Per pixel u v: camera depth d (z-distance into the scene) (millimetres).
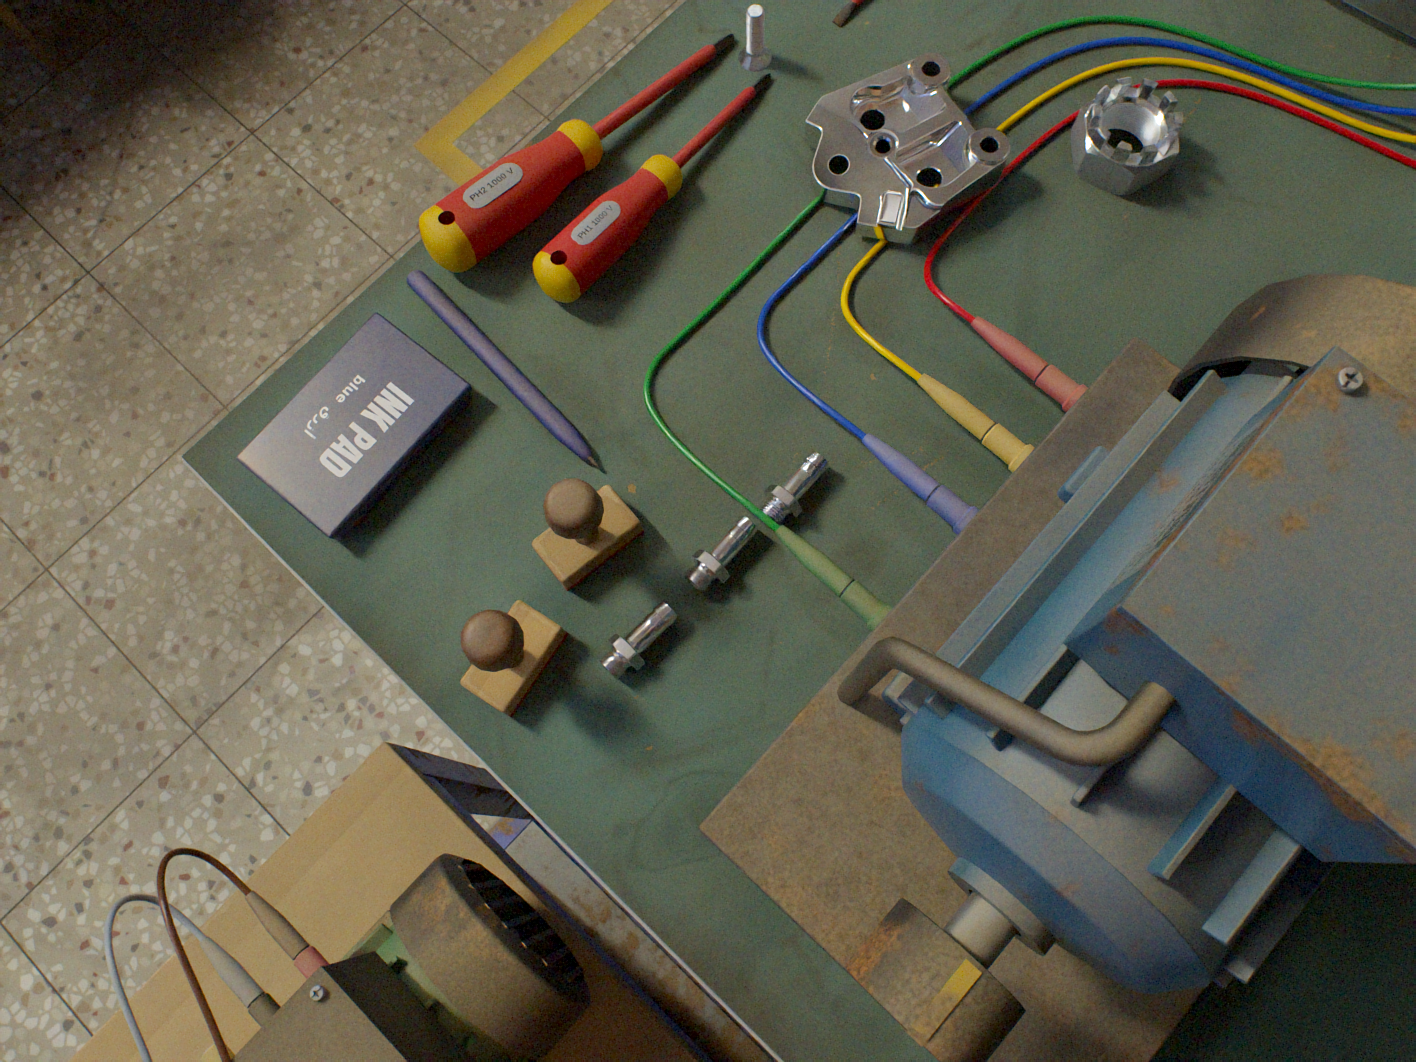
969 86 582
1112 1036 424
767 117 580
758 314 547
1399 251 547
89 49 1634
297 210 1542
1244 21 589
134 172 1569
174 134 1585
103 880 1287
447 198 535
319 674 1350
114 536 1410
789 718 489
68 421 1459
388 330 533
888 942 351
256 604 1379
